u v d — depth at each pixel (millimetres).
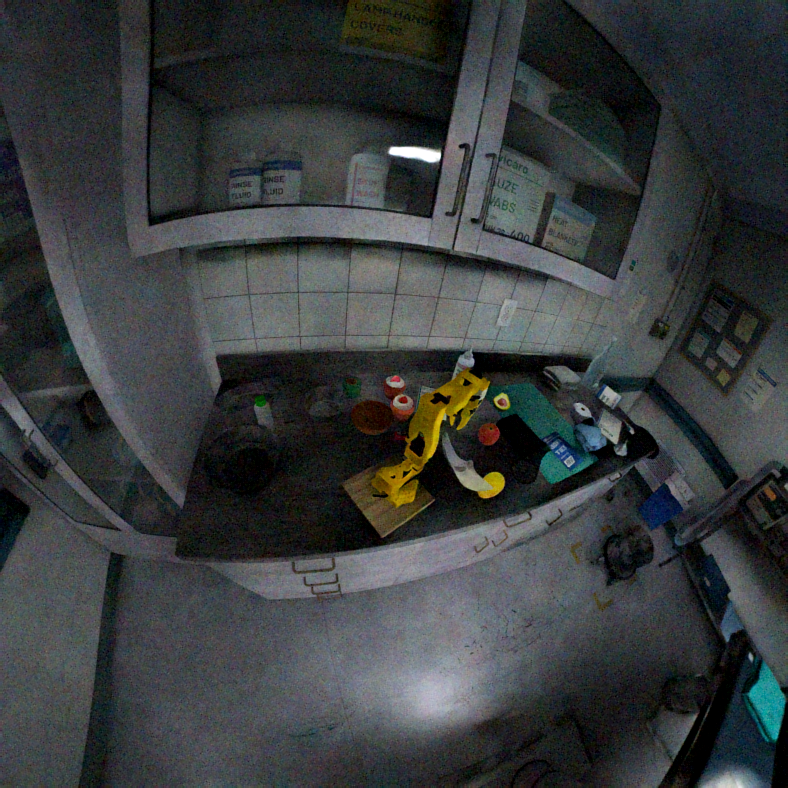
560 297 938
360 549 494
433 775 362
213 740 326
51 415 275
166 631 666
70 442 337
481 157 321
